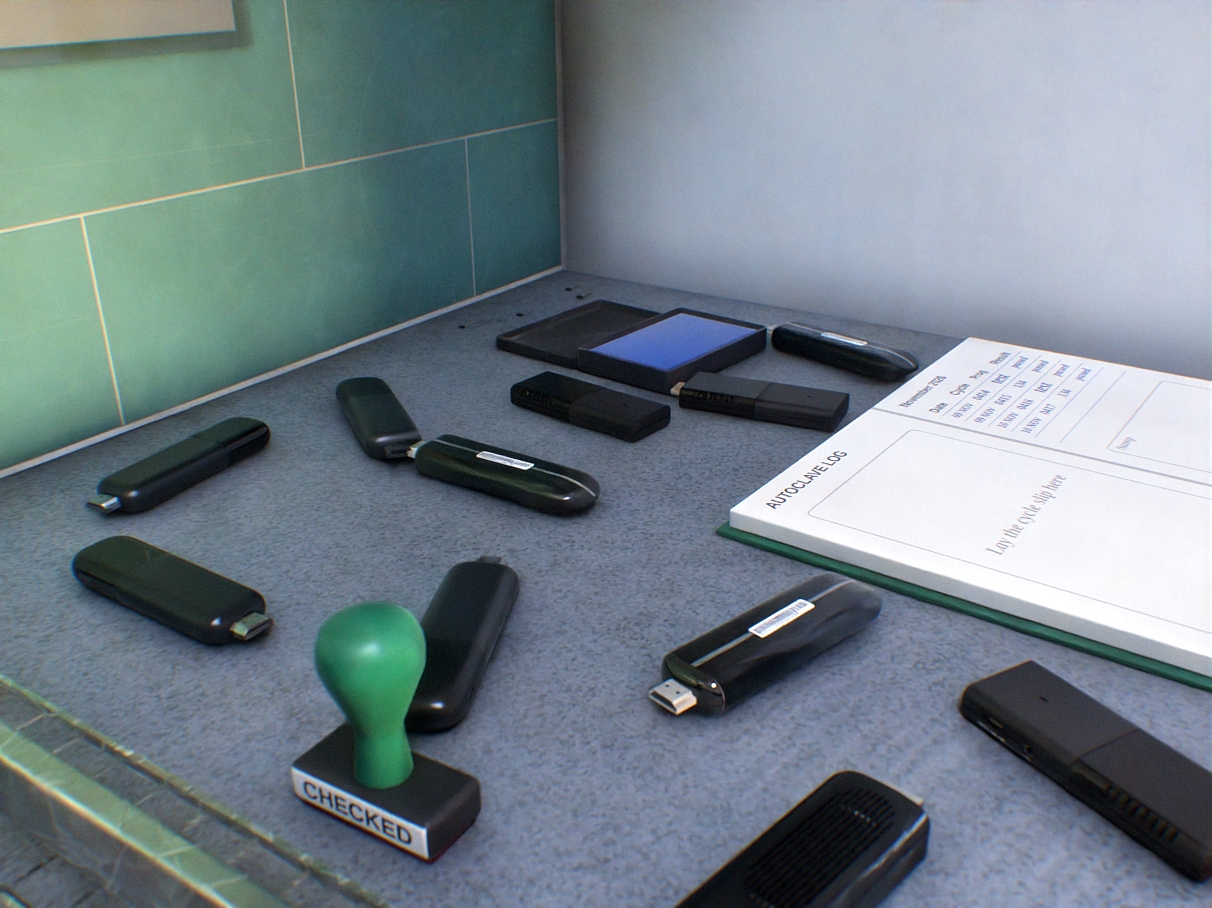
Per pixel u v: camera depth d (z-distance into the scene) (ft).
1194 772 1.129
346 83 2.319
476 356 2.428
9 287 1.838
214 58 2.054
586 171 2.991
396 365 2.381
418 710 1.243
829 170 2.607
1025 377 2.164
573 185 3.030
